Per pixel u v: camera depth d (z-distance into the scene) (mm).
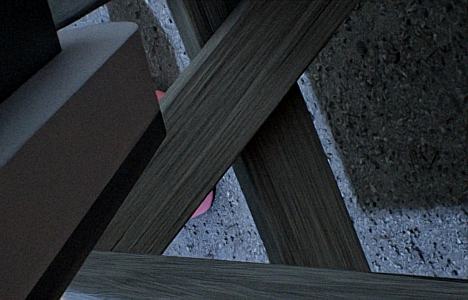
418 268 1819
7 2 61
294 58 1179
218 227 2499
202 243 2624
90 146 57
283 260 1205
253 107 1159
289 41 1178
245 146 1154
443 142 1622
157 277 434
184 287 398
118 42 66
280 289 342
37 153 50
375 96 1732
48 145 52
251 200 1215
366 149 1817
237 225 2398
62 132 54
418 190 1729
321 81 1858
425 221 1746
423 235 1767
